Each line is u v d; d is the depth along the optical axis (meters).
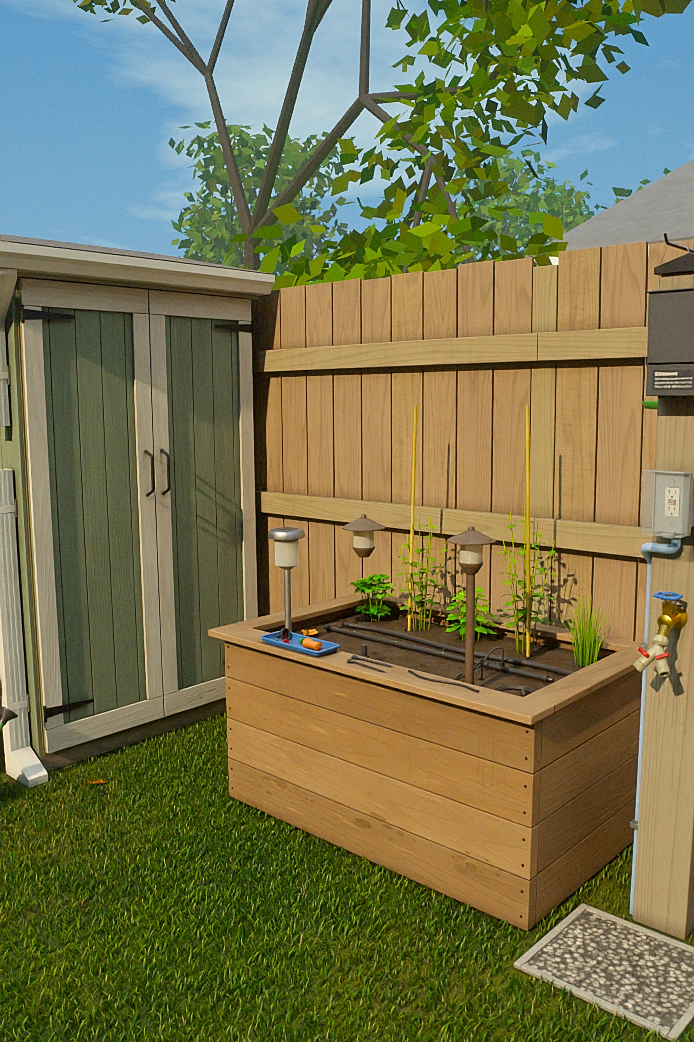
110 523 3.248
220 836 2.691
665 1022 1.827
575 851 2.314
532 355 2.812
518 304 2.872
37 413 2.982
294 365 3.557
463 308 3.020
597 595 2.789
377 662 2.448
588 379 2.732
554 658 2.688
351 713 2.501
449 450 3.125
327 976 2.008
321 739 2.598
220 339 3.551
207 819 2.782
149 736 3.486
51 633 3.093
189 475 3.497
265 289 3.594
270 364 3.653
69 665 3.171
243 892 2.377
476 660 2.610
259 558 3.893
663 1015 1.849
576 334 2.699
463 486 3.101
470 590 2.318
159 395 3.344
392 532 3.349
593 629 2.572
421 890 2.380
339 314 3.415
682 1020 1.824
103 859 2.551
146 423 3.312
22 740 3.125
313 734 2.620
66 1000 1.928
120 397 3.232
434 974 1.998
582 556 2.812
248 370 3.659
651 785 2.144
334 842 2.609
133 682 3.384
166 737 3.498
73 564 3.149
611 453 2.705
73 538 3.140
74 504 3.131
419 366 3.177
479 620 2.818
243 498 3.701
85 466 3.150
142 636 3.397
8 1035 1.812
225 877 2.454
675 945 2.092
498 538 2.976
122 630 3.327
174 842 2.635
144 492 3.333
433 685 2.263
